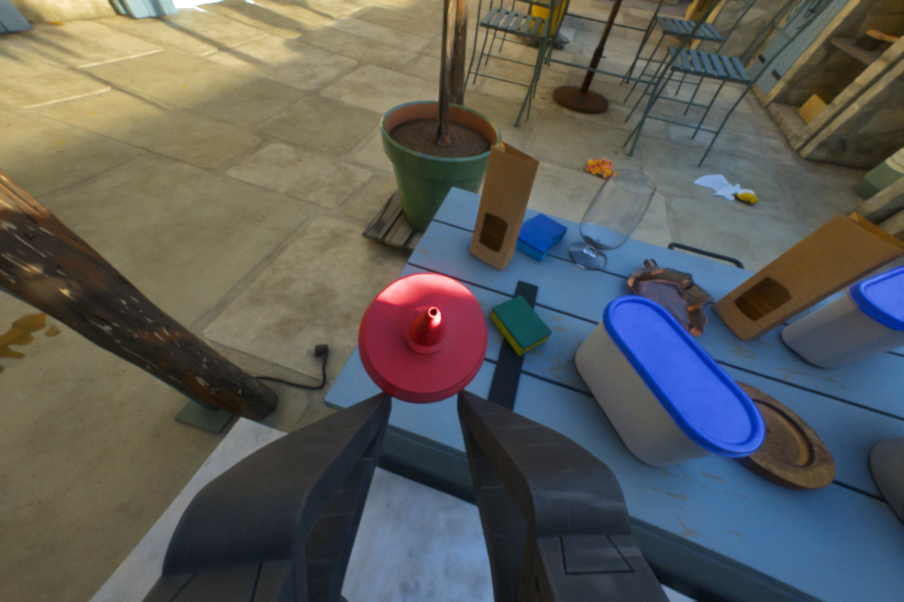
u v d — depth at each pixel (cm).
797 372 51.9
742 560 35.8
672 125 246.9
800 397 49.2
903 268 50.8
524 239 59.7
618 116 246.1
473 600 44.4
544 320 52.0
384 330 11.3
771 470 39.9
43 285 40.6
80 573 67.2
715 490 39.5
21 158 134.2
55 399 84.3
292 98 197.6
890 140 215.9
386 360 11.1
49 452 77.9
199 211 129.5
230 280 111.3
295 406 88.6
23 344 91.5
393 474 52.0
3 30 183.5
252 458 7.2
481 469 10.7
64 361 89.8
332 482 7.3
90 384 86.9
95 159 139.8
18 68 170.9
